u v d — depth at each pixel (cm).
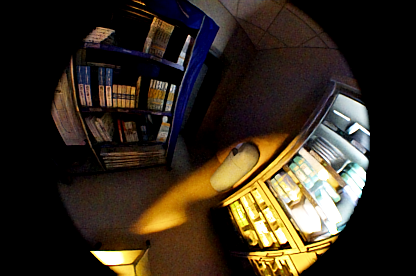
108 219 46.1
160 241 57.8
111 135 65.2
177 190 121.6
